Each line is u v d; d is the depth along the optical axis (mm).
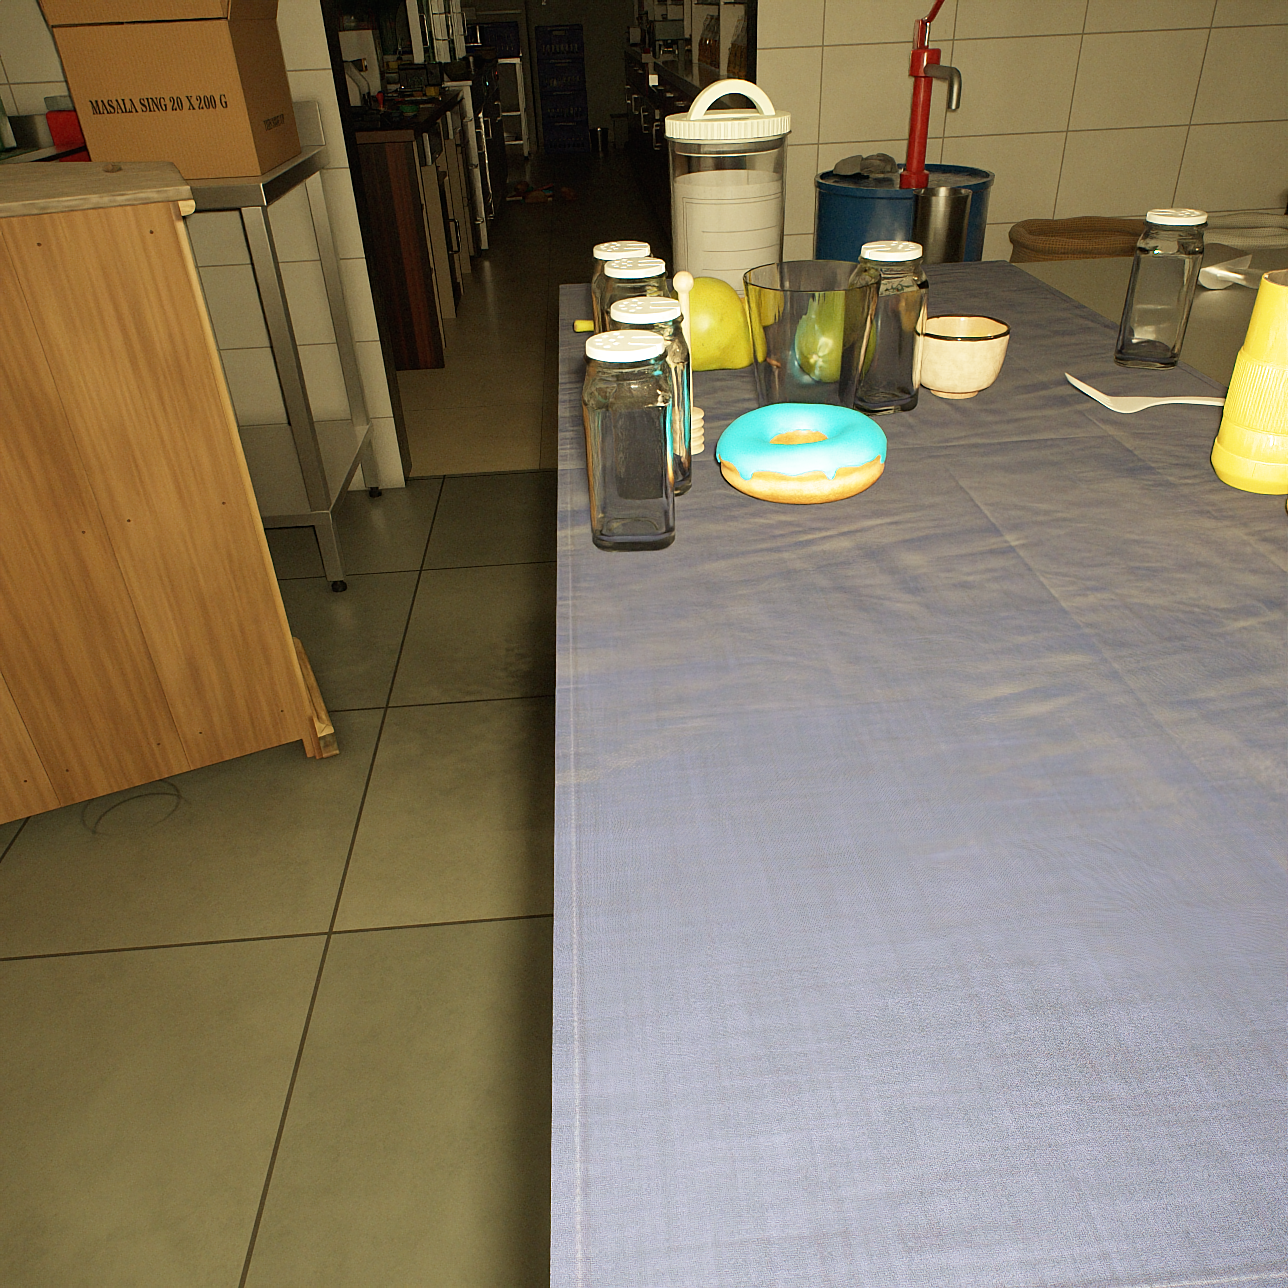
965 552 525
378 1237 1084
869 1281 230
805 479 561
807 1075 274
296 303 2525
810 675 435
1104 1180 247
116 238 1301
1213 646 443
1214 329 849
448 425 3206
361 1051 1280
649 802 370
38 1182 1150
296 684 1702
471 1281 1043
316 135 2319
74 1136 1196
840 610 480
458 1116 1199
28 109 2268
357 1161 1157
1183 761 378
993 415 692
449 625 2160
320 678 2006
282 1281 1050
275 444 2552
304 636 2144
